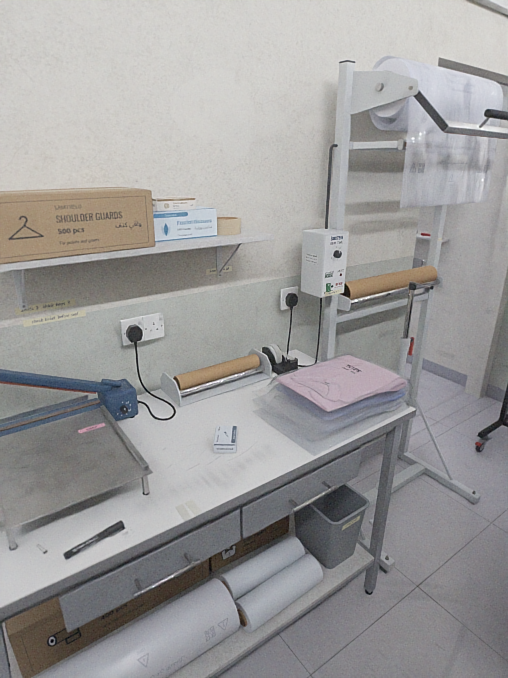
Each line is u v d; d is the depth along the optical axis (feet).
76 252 3.534
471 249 10.424
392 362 8.010
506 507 7.289
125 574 3.183
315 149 5.520
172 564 3.434
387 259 7.021
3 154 3.637
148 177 4.414
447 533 6.779
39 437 3.807
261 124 4.969
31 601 2.674
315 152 5.535
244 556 5.525
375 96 4.777
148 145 4.315
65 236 3.447
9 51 3.438
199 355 5.457
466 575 6.061
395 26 5.658
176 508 3.343
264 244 5.515
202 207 4.488
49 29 3.545
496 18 6.799
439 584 5.934
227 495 3.493
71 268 4.251
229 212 5.082
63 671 3.699
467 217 10.334
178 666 4.044
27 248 3.313
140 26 3.934
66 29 3.614
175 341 5.193
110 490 3.534
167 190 4.571
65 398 4.617
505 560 6.287
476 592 5.808
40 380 3.942
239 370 5.274
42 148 3.792
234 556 5.421
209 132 4.640
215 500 3.440
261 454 3.994
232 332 5.648
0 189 3.704
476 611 5.550
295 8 4.762
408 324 6.386
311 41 5.007
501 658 4.986
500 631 5.293
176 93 4.313
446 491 7.671
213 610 4.294
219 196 4.944
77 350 4.536
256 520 3.876
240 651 4.411
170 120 4.363
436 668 4.900
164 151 4.425
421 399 10.717
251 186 5.146
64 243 3.459
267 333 6.004
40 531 3.121
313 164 5.575
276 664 4.960
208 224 4.389
